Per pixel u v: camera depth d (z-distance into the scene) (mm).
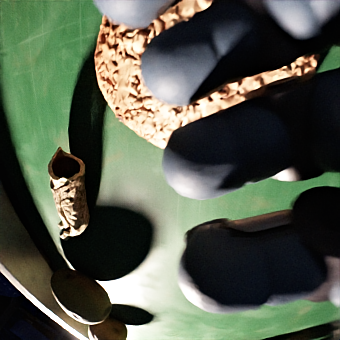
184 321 176
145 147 81
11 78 81
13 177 124
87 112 80
